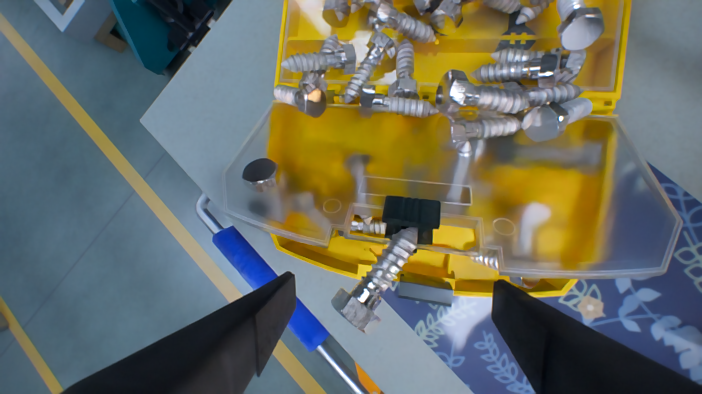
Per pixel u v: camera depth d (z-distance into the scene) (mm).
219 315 88
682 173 243
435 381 281
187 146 346
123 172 1472
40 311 1569
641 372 61
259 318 92
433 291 227
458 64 280
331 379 1222
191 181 1387
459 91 184
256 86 329
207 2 1256
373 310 150
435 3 264
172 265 1399
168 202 1412
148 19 1138
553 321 83
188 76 348
